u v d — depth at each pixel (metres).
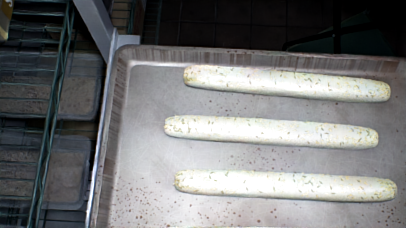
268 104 0.626
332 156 0.601
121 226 0.579
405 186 0.587
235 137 0.590
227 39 2.001
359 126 0.593
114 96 0.613
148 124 0.621
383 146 0.604
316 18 2.023
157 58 0.643
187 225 0.578
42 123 1.371
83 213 1.578
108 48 0.662
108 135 0.594
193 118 0.596
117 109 0.618
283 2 2.052
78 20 1.261
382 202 0.581
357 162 0.598
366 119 0.616
